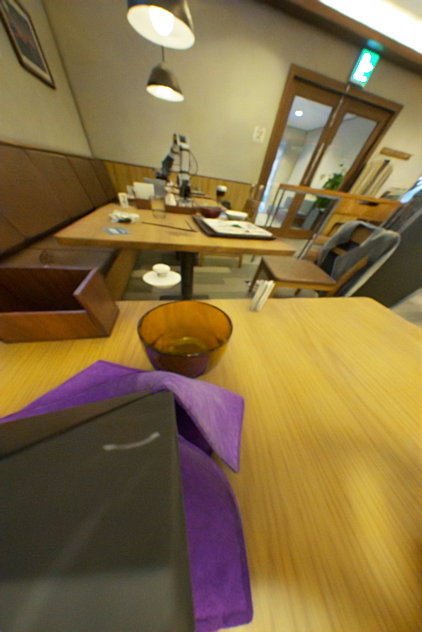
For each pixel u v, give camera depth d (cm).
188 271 96.2
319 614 8.8
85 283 16.2
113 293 111.9
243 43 167.8
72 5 140.3
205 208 78.7
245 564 9.3
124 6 144.2
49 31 144.3
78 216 141.9
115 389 14.2
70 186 133.3
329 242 115.7
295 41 171.9
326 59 184.1
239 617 8.4
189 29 83.6
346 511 11.9
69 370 17.2
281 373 20.2
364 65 189.4
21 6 113.6
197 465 10.7
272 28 164.1
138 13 85.7
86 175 162.7
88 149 202.0
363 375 21.5
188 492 10.8
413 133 250.5
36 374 16.5
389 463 14.4
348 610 9.0
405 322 33.0
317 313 31.6
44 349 18.7
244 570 9.2
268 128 219.4
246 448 14.0
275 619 8.6
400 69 198.9
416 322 155.1
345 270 107.0
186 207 91.4
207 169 242.2
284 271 109.9
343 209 154.7
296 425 15.9
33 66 122.3
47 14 141.4
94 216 66.0
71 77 166.3
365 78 197.1
